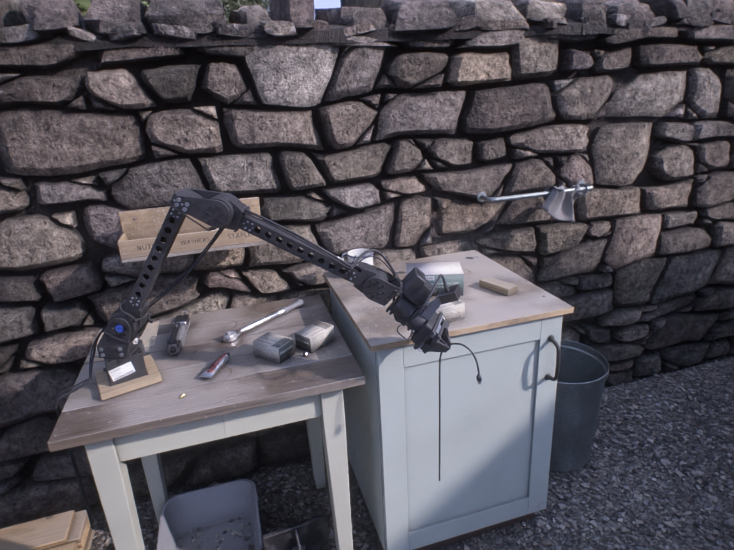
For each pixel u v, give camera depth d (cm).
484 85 189.0
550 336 143.1
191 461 199.5
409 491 147.3
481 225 200.7
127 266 165.7
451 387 139.8
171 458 195.2
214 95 158.8
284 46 158.3
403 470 143.1
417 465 145.1
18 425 171.6
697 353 258.2
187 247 150.6
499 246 204.4
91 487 188.3
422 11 168.1
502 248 205.0
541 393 149.5
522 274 213.0
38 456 183.4
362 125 172.1
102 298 165.8
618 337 241.9
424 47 172.9
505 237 204.0
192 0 149.2
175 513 174.2
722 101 219.1
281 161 169.8
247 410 127.4
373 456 150.0
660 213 230.0
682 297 247.5
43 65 141.2
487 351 139.6
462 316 137.0
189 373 132.5
